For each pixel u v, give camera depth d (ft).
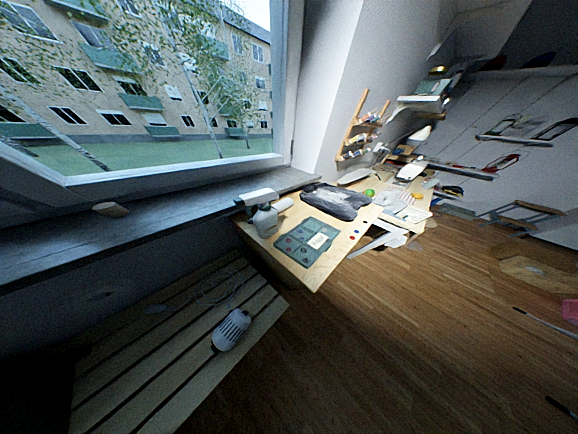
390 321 2.649
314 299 2.859
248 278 1.784
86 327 1.292
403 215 2.046
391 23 1.159
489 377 2.142
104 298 1.081
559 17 3.182
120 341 1.223
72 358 1.038
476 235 5.166
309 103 1.528
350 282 3.229
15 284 0.639
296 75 1.331
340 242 1.283
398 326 2.593
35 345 1.071
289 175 2.052
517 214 5.523
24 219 0.890
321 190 2.053
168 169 1.227
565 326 2.835
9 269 0.665
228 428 1.620
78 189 0.913
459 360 2.274
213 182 1.625
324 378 1.995
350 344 2.325
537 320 2.855
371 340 2.391
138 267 1.201
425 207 2.479
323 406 1.799
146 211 1.103
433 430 1.722
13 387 0.833
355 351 2.259
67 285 0.915
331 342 2.326
